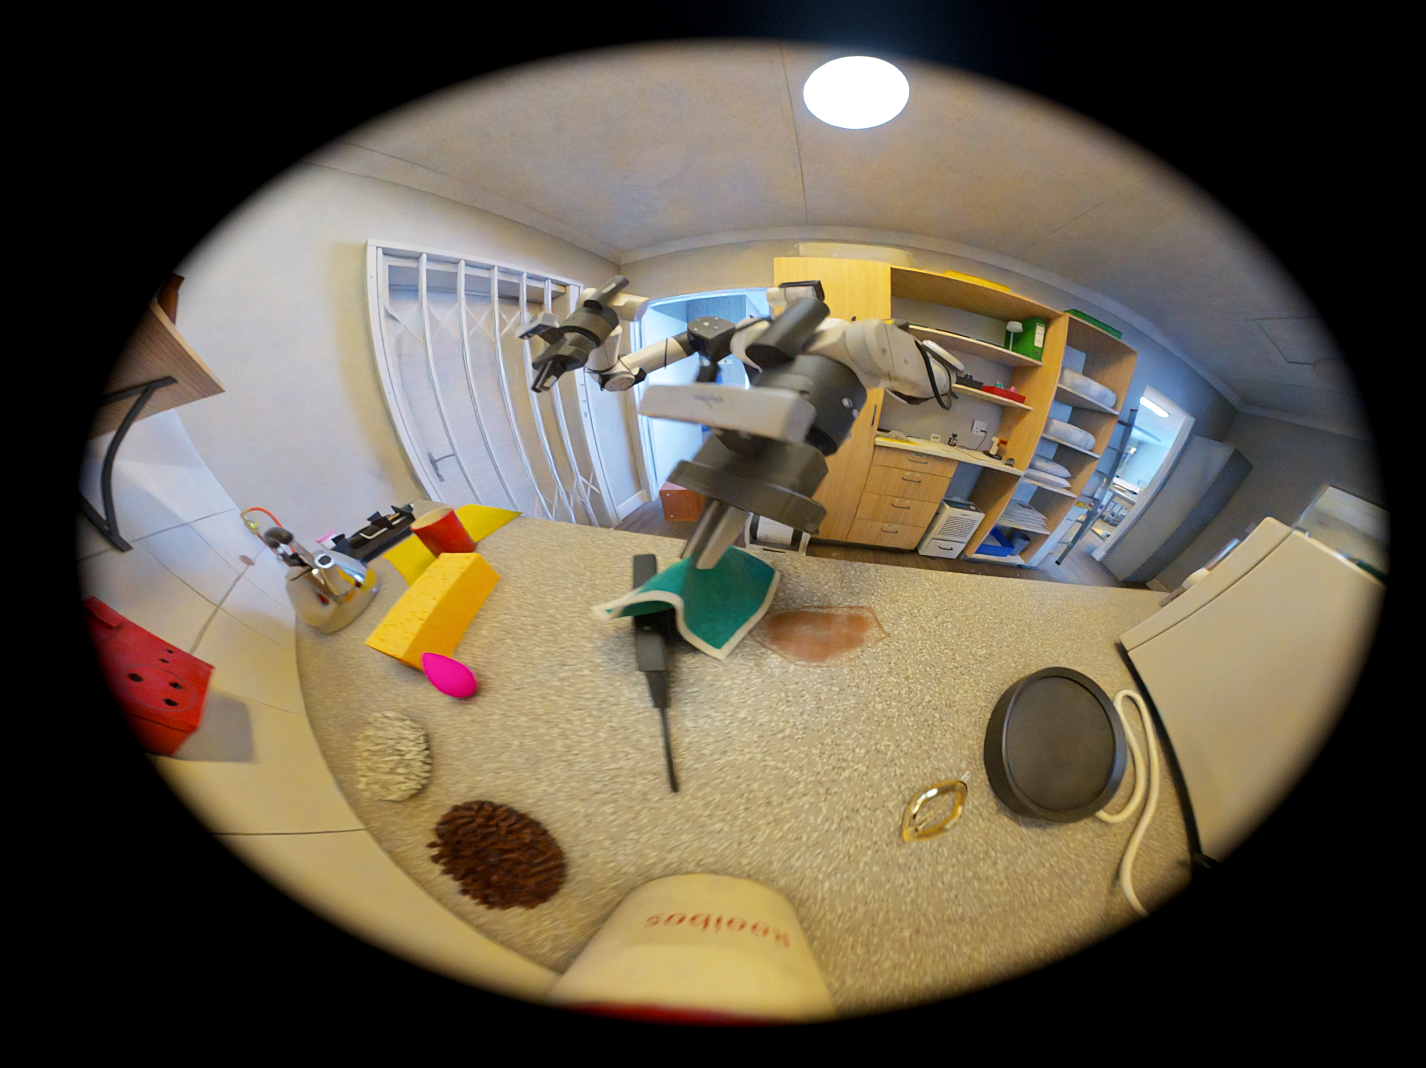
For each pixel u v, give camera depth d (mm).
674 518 1988
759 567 286
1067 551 1255
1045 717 78
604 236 453
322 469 223
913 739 112
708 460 181
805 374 143
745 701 162
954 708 127
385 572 249
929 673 166
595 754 108
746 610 235
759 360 160
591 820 54
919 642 199
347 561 165
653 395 123
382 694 84
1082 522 1084
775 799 82
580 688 161
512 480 1193
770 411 97
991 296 406
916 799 60
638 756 112
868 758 105
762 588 266
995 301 431
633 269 827
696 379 118
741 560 272
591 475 1552
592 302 224
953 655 177
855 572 296
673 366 1804
